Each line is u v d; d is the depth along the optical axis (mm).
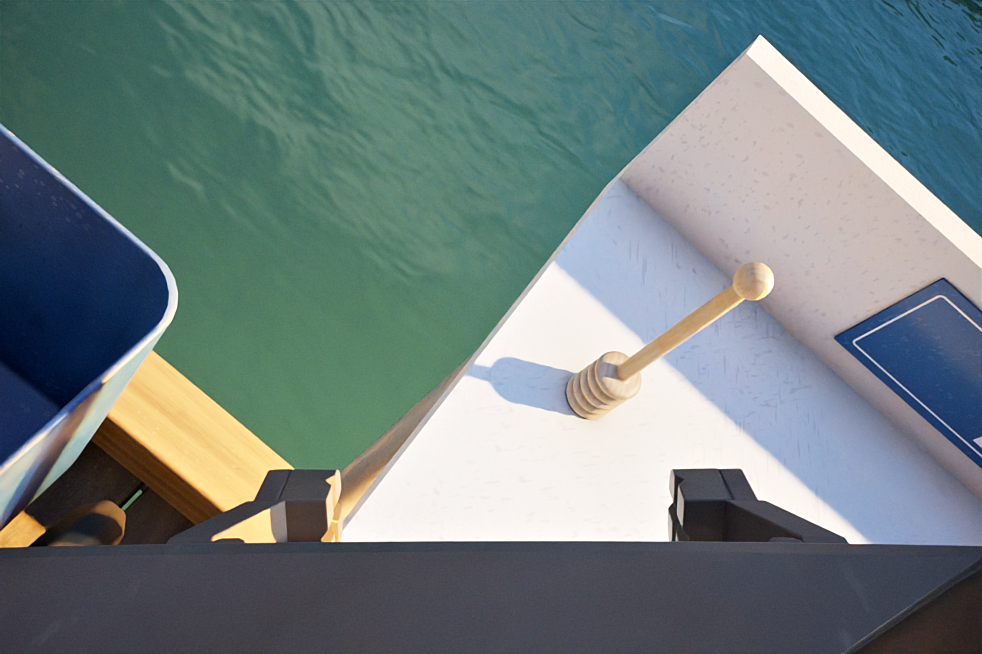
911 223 422
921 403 479
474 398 402
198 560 169
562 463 408
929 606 63
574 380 417
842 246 446
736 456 448
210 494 1109
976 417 468
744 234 467
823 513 456
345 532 358
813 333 485
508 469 396
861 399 495
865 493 472
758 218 458
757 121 427
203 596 160
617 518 409
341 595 159
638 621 152
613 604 156
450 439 390
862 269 448
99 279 757
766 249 467
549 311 435
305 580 163
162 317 693
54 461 783
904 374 472
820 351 490
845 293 461
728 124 435
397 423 700
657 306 462
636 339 449
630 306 455
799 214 446
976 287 427
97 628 153
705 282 481
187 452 1116
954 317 440
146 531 1196
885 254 438
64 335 840
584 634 149
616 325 448
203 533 194
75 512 910
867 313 462
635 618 153
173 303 699
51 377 902
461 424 395
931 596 65
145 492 1213
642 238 475
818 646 147
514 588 160
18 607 159
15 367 924
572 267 450
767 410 466
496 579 163
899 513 476
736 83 420
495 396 406
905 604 157
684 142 451
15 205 746
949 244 420
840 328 475
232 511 203
